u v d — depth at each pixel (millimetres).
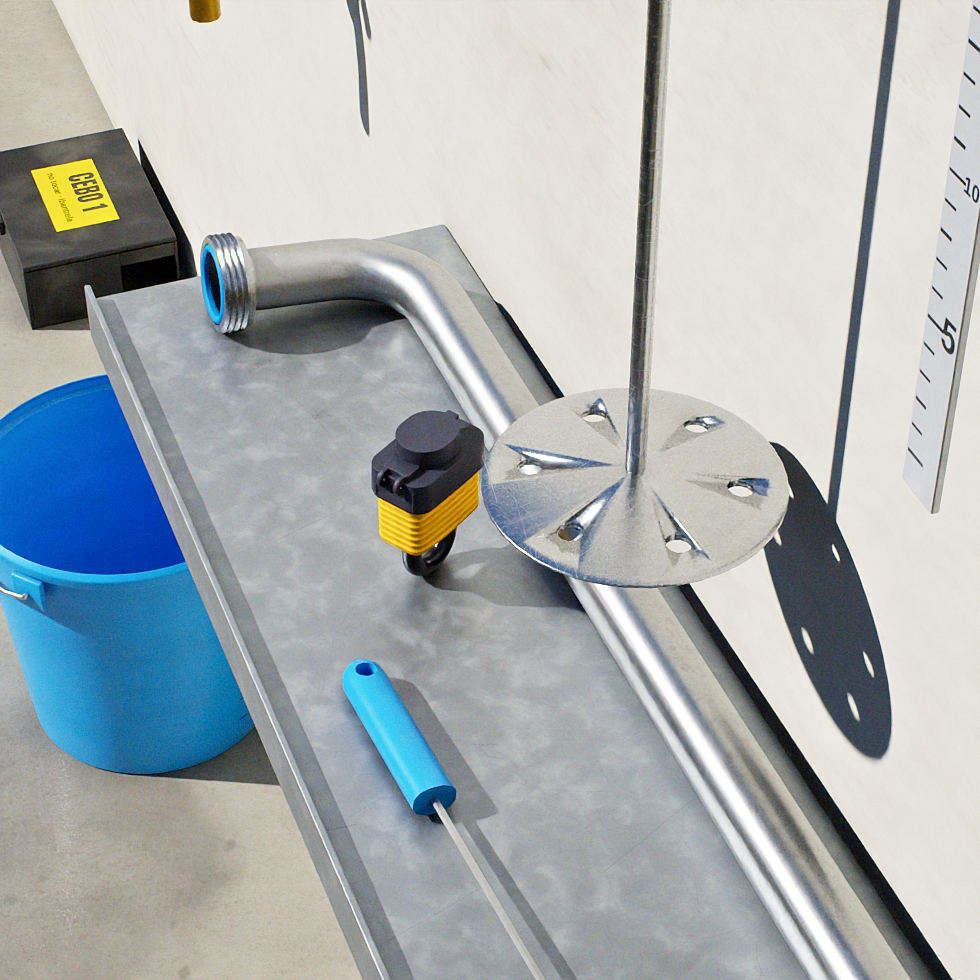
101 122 2907
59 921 1958
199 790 2069
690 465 1124
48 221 2596
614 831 1216
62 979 1912
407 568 1345
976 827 1064
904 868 1151
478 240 1574
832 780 1211
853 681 1156
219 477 1431
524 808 1228
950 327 866
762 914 1174
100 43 2849
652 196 1014
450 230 1631
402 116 1678
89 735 2054
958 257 848
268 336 1539
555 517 1100
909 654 1088
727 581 1287
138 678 1987
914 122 965
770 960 1152
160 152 2634
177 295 1574
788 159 1087
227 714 2070
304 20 1880
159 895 1979
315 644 1321
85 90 2964
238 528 1395
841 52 1012
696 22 1150
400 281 1528
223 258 1498
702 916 1173
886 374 1043
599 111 1304
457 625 1332
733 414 1163
